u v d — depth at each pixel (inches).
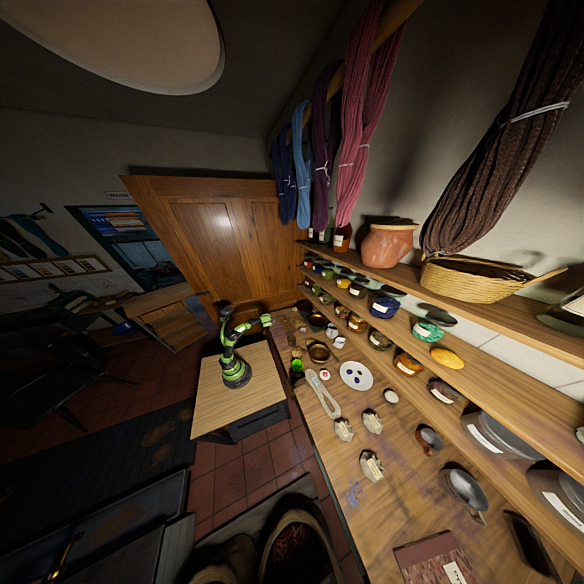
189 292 71.93
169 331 70.60
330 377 37.54
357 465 24.55
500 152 6.34
